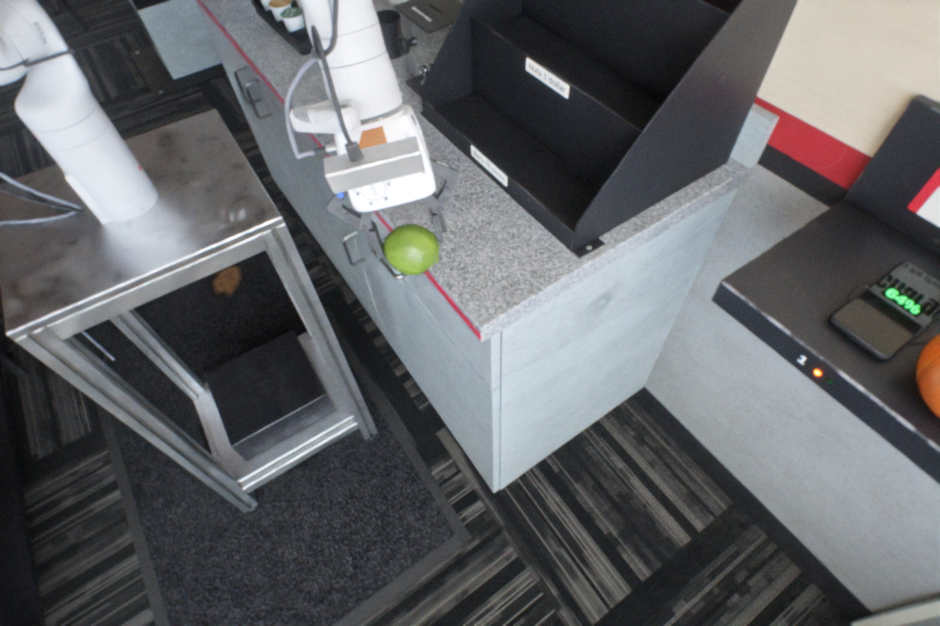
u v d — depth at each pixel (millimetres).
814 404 1039
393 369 1719
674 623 1280
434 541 1404
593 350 1078
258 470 1387
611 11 805
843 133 756
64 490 1540
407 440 1573
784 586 1315
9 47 646
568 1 868
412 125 585
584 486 1474
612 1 795
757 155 867
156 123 2586
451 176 635
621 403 1613
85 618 1345
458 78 995
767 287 692
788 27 750
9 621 1215
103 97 2740
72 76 725
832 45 715
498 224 837
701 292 1148
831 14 698
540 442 1303
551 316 853
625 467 1499
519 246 808
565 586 1334
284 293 1921
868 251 719
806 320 660
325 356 1179
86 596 1374
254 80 1352
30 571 1277
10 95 2794
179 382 1450
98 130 776
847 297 677
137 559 1421
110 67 2911
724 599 1304
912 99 653
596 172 834
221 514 1473
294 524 1447
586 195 849
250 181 920
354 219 646
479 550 1391
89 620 1342
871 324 638
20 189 935
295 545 1416
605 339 1075
